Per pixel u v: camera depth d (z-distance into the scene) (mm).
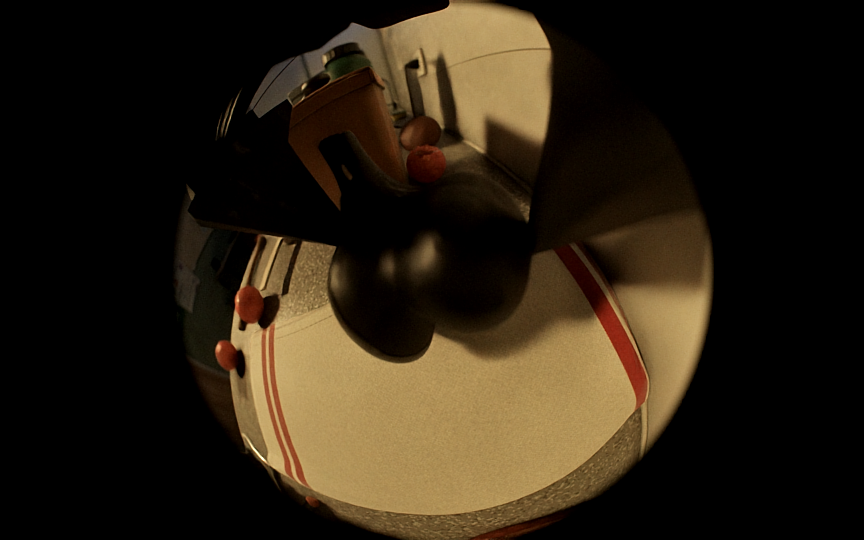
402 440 65
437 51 124
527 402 68
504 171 177
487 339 91
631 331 65
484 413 70
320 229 60
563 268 103
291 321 117
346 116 68
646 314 52
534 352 82
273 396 76
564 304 92
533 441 54
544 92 64
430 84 241
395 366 90
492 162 195
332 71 87
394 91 813
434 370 87
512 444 56
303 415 71
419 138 225
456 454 58
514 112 110
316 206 56
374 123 79
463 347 91
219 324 731
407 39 147
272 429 55
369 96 62
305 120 56
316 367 93
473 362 86
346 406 78
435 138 229
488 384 78
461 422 69
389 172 114
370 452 60
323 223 61
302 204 50
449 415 72
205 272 598
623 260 70
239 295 97
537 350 82
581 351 74
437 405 76
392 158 107
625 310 73
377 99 69
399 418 73
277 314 125
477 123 184
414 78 307
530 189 149
